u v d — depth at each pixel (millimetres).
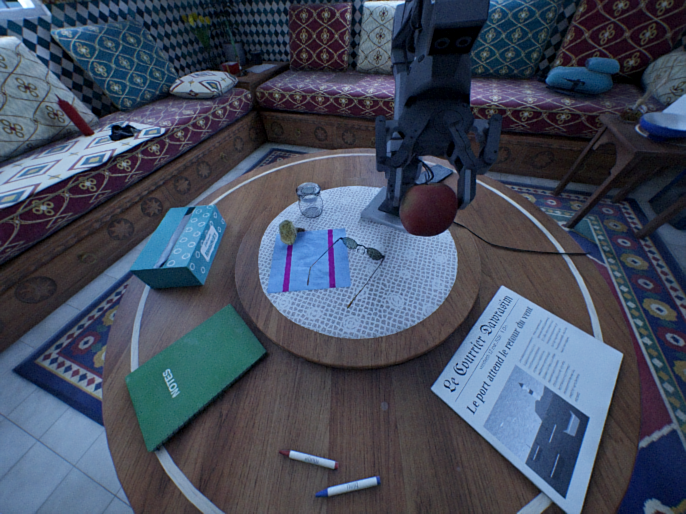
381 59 1917
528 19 1561
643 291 1119
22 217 1026
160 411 395
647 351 950
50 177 1122
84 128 1377
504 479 334
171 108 1686
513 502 319
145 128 1459
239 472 350
